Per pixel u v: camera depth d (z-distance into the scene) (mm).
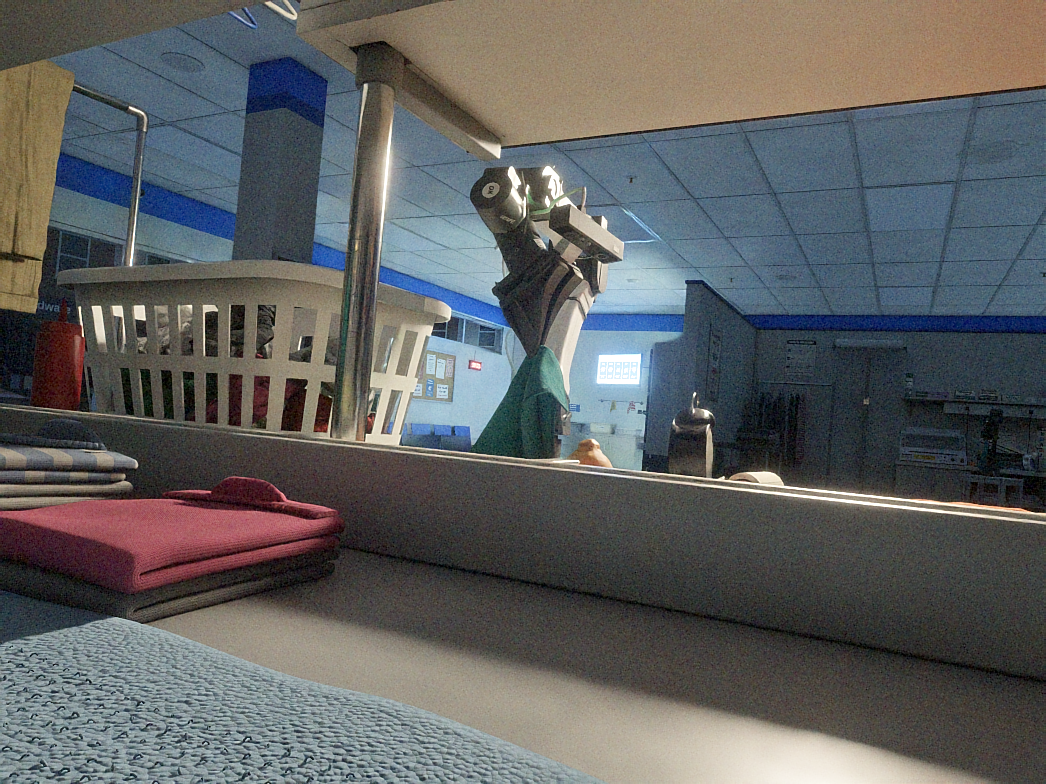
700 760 224
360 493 507
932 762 235
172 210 6925
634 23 593
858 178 5168
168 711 216
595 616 383
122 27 666
